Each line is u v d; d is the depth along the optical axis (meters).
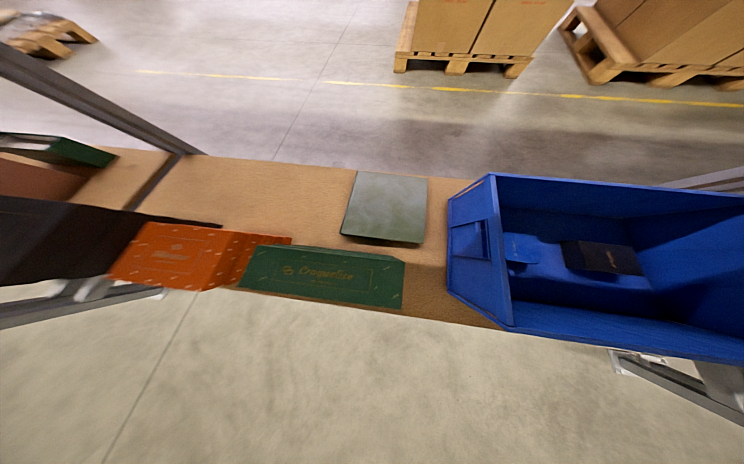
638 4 1.052
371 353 0.560
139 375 0.547
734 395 0.369
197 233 0.297
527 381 0.525
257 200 0.570
